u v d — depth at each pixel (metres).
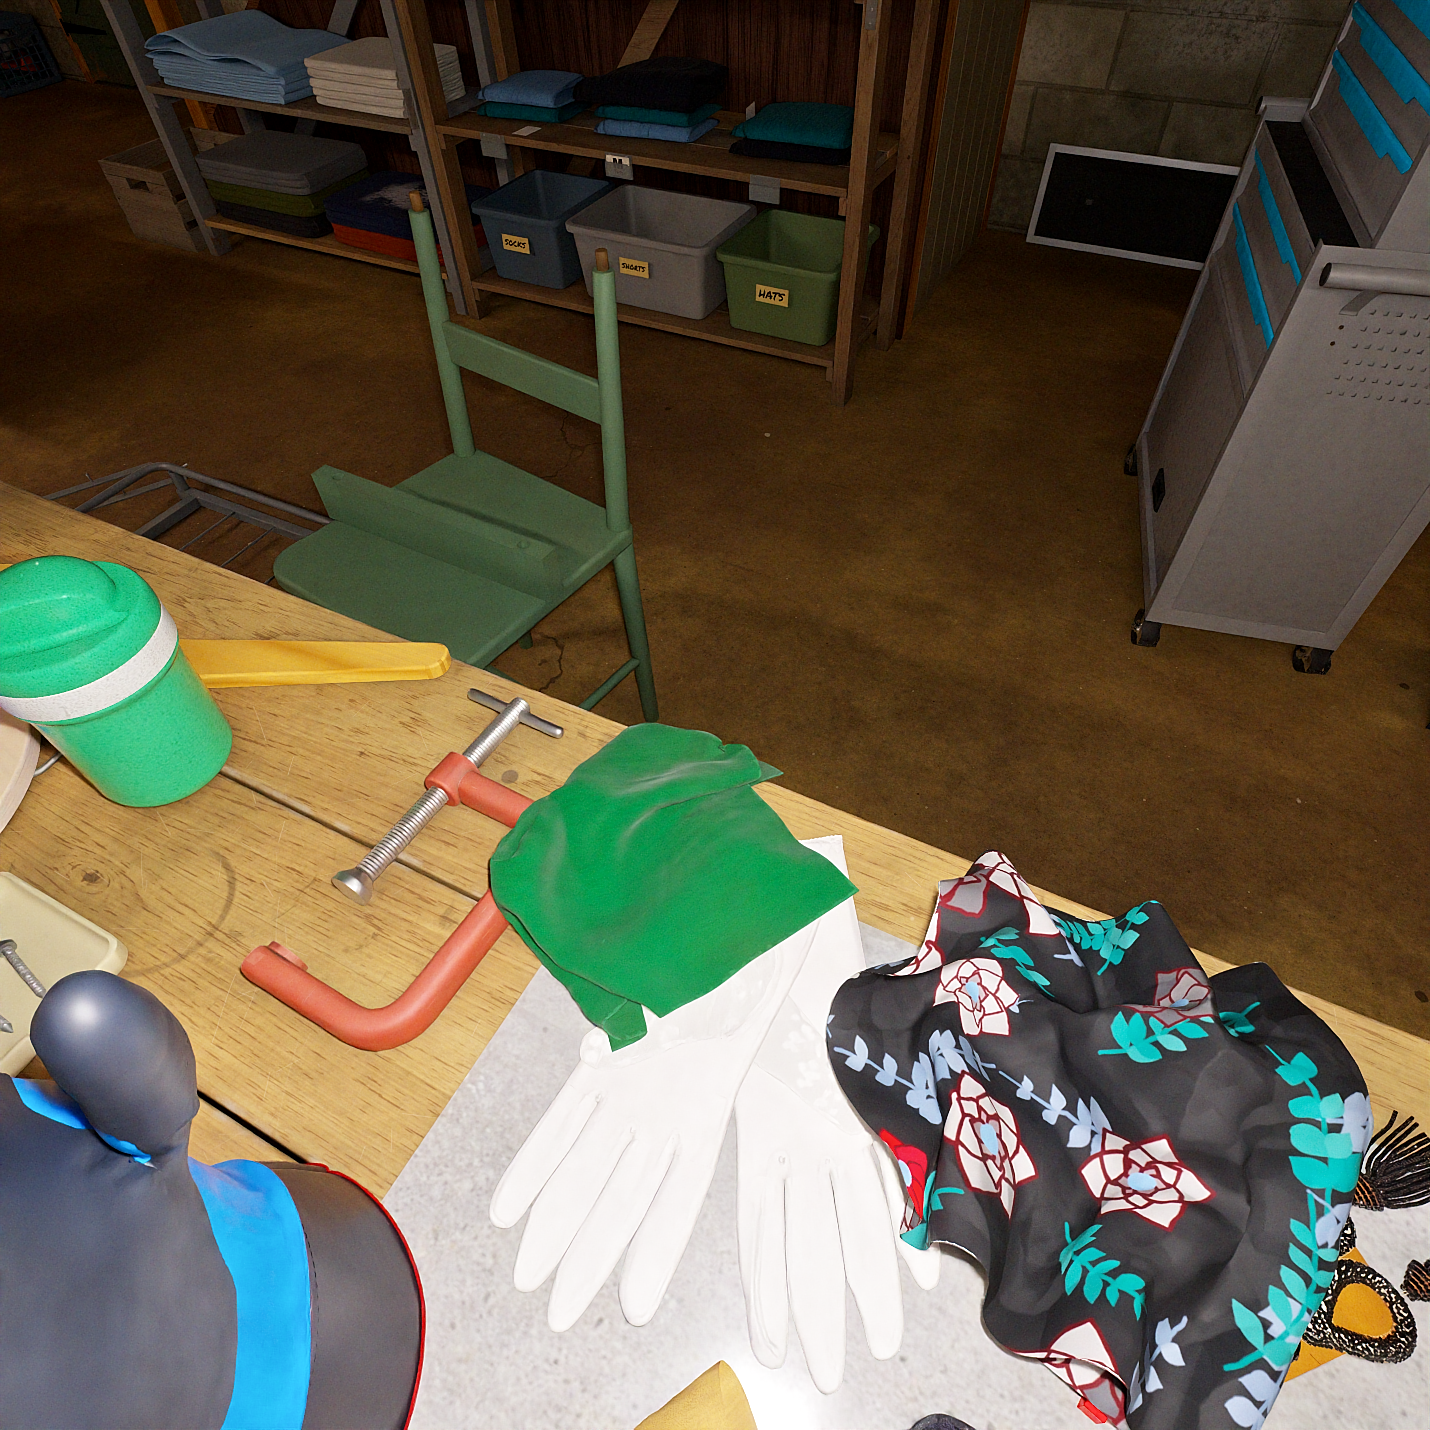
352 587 1.201
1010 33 2.521
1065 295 2.730
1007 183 2.955
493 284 2.588
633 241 2.300
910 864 0.476
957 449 2.188
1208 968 0.434
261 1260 0.275
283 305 2.797
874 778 1.529
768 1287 0.346
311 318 2.733
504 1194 0.369
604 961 0.420
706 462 2.173
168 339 2.661
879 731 1.598
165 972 0.444
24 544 0.677
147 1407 0.209
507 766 0.525
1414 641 1.720
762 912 0.443
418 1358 0.334
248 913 0.465
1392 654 1.698
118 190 3.049
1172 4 2.465
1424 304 1.169
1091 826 1.456
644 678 1.522
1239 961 1.297
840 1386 0.329
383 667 0.565
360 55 2.430
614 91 2.107
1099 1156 0.373
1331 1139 0.338
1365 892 1.366
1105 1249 0.328
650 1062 0.400
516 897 0.426
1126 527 1.971
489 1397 0.329
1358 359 1.238
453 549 1.200
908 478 2.111
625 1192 0.368
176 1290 0.233
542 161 2.694
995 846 1.434
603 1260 0.352
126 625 0.430
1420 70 1.115
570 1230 0.360
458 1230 0.365
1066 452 2.170
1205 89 2.559
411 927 0.457
